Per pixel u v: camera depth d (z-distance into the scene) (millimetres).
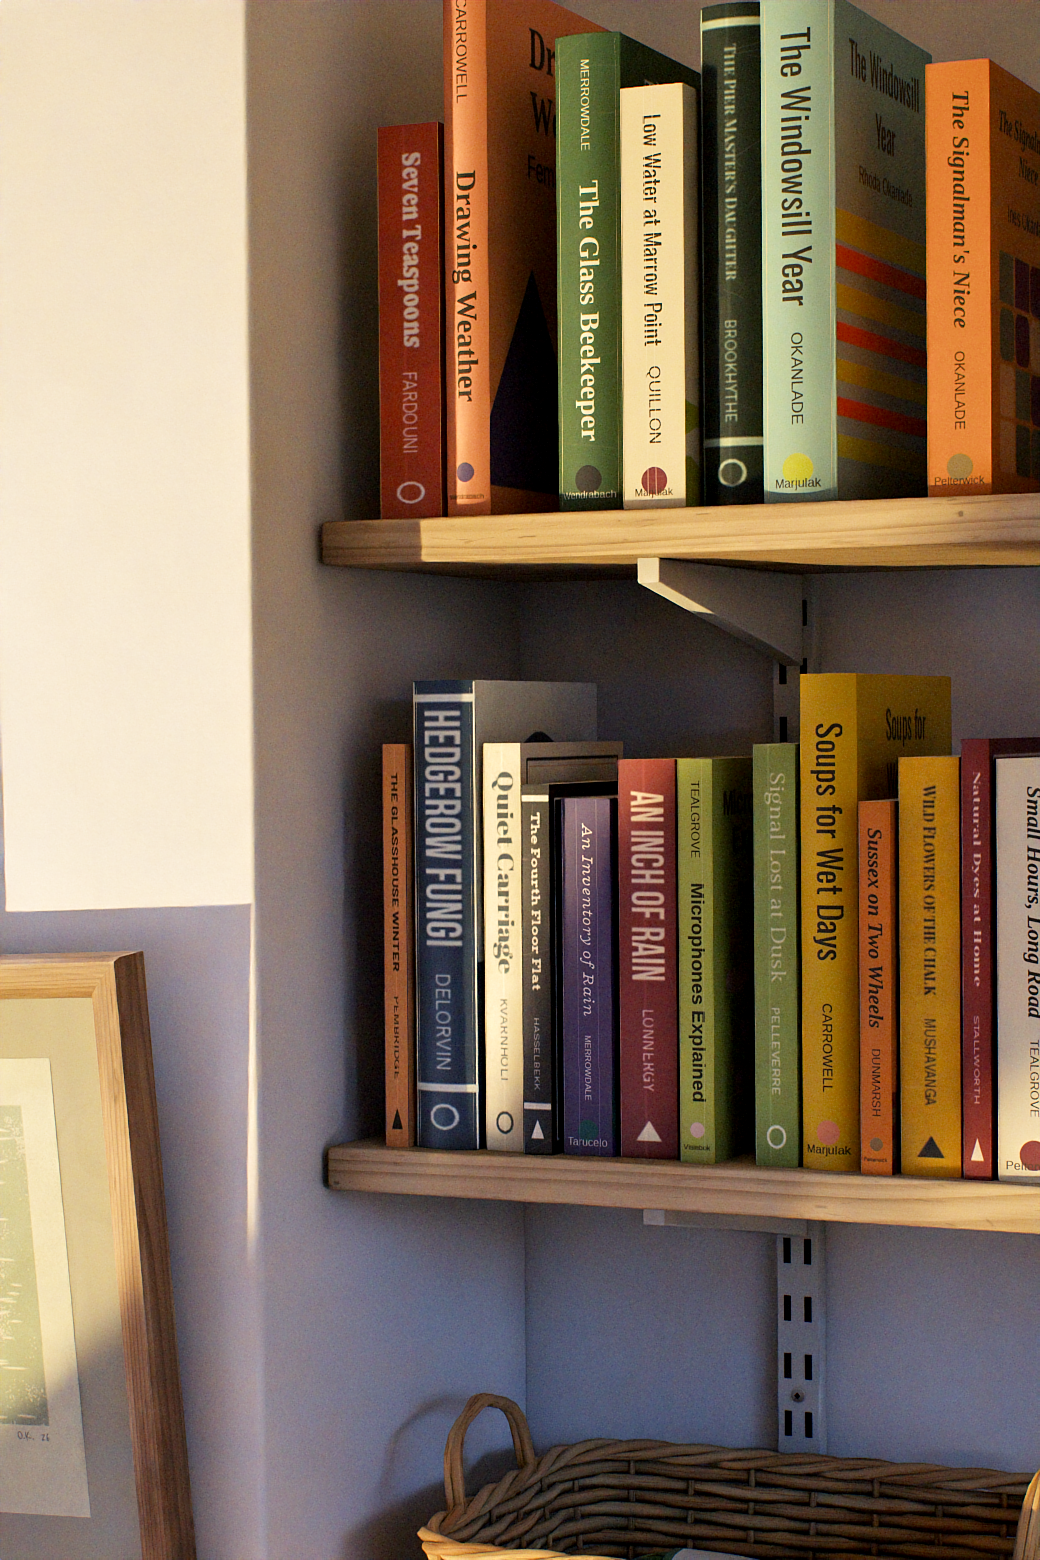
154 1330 1505
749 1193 1470
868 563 1590
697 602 1561
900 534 1432
